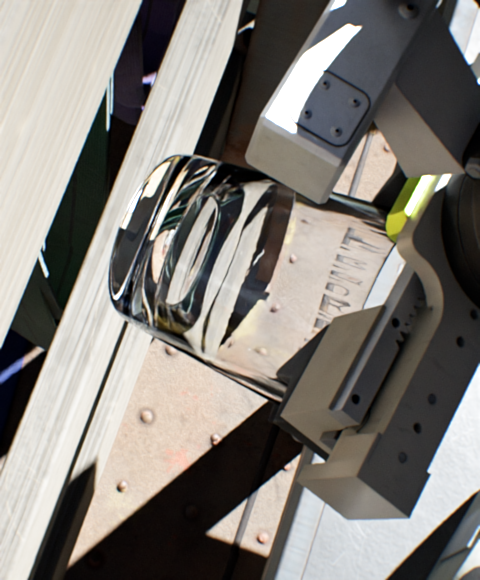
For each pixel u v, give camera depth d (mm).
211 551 1444
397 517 395
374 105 360
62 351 709
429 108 378
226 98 1118
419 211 412
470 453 652
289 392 439
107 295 721
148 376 1495
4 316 383
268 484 1472
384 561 632
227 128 1233
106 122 777
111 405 1031
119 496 1452
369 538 635
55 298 810
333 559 630
